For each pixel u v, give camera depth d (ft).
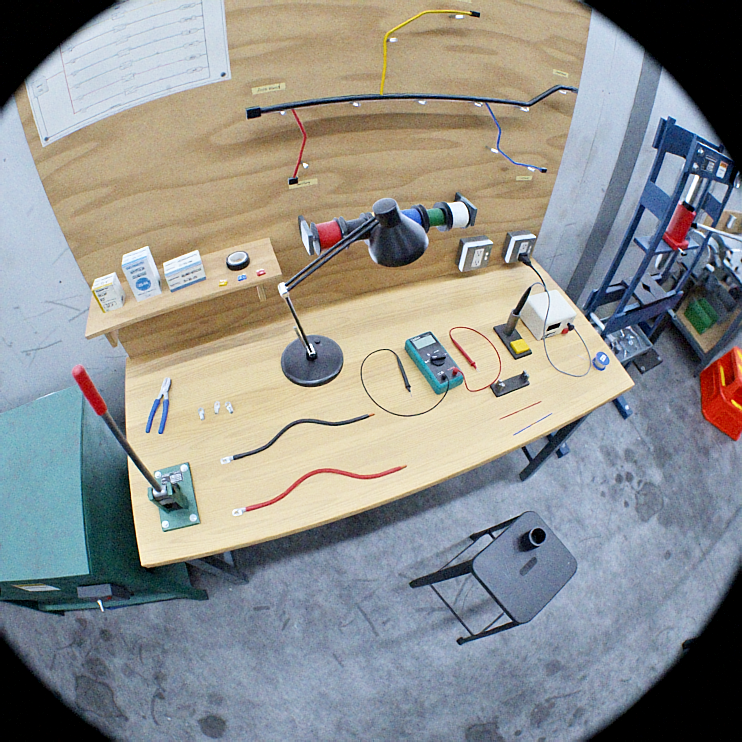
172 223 2.677
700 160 2.183
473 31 2.028
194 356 3.587
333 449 3.050
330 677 4.097
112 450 3.522
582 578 4.721
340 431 3.142
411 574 5.005
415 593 4.835
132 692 3.590
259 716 3.659
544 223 4.143
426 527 5.418
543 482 5.749
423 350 3.444
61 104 1.519
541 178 3.481
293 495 2.825
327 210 3.122
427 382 3.415
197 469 2.924
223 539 2.602
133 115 1.872
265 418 3.207
